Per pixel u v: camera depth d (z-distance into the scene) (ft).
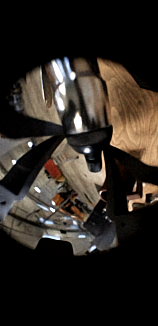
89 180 8.668
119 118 0.511
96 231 3.016
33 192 30.715
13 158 22.673
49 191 38.659
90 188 10.489
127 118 0.455
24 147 26.761
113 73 0.227
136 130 0.459
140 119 0.372
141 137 0.457
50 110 5.171
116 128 0.603
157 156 0.402
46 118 6.769
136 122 0.415
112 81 0.290
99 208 4.699
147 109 0.276
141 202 0.856
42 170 35.381
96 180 7.261
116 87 0.315
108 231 4.450
